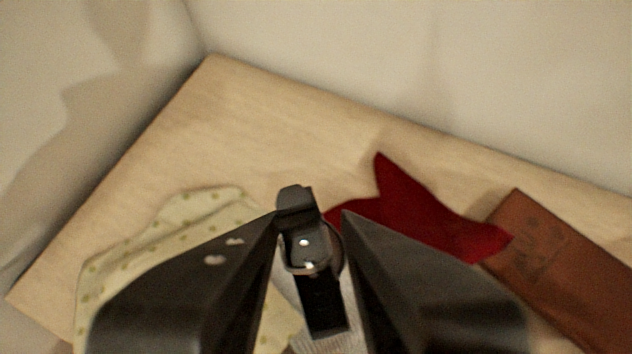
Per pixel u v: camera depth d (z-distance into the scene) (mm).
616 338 364
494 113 442
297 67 539
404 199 450
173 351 68
